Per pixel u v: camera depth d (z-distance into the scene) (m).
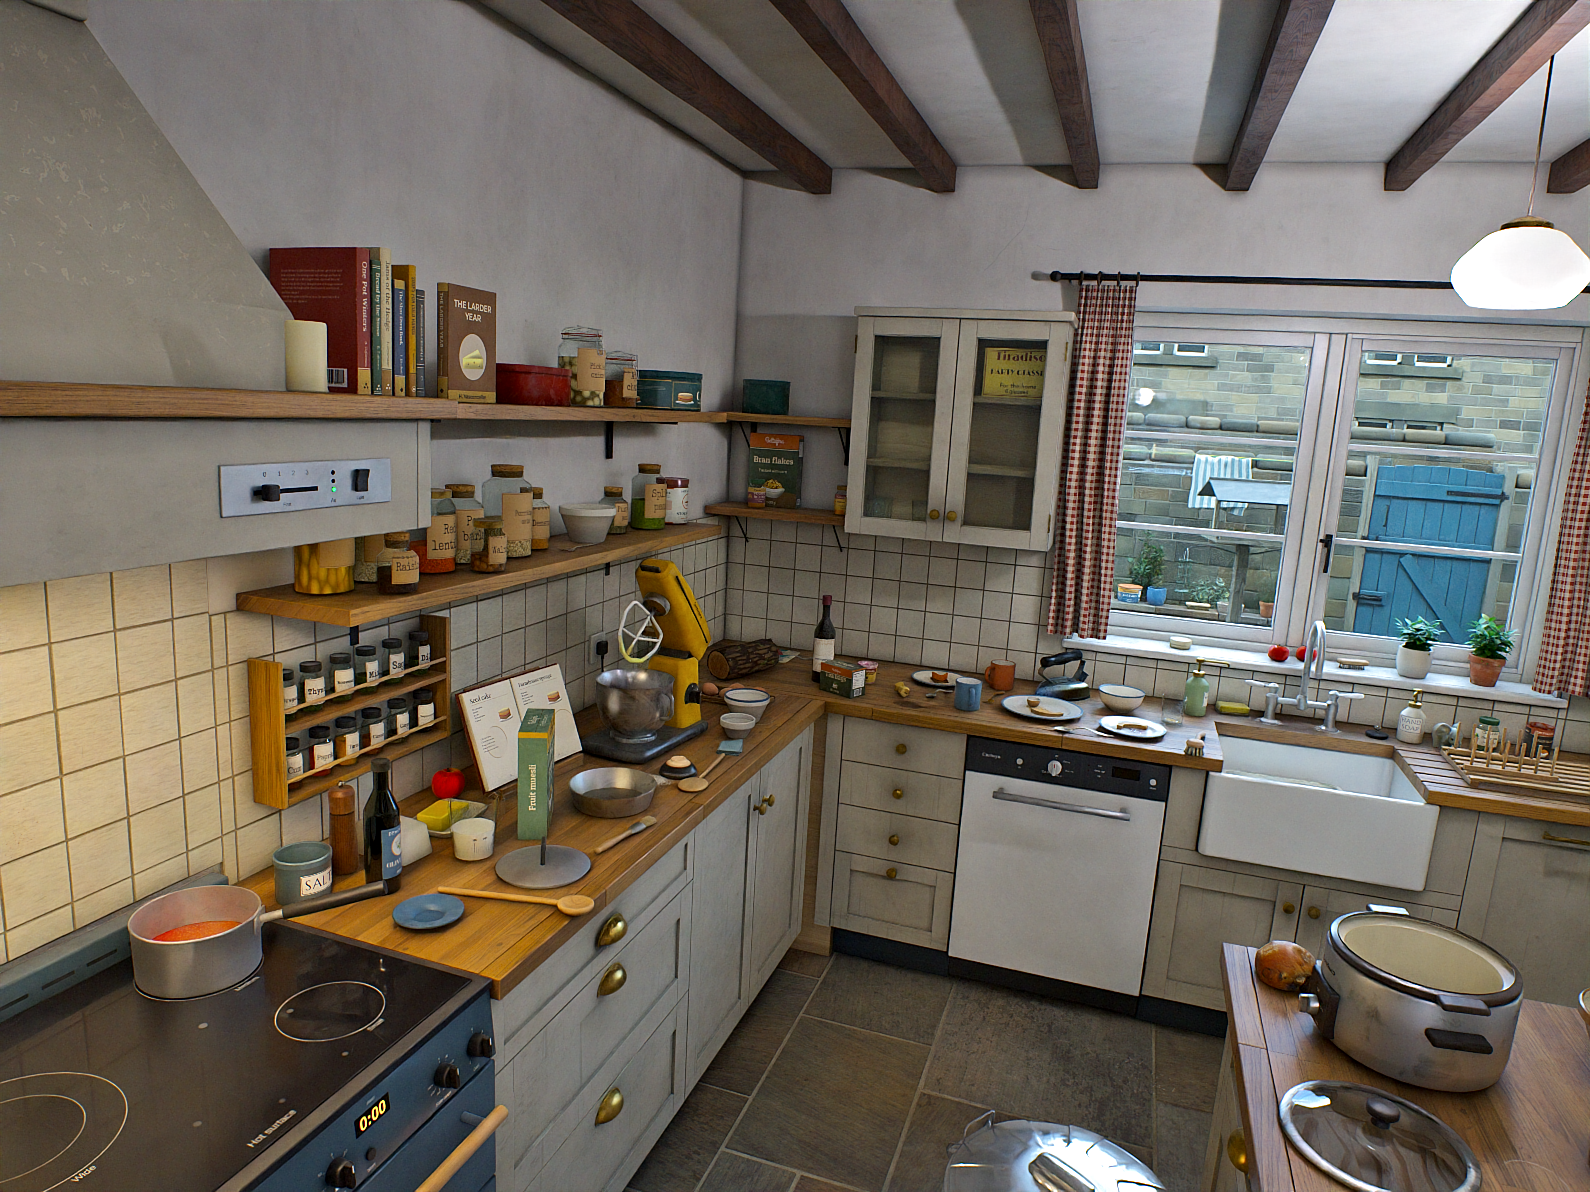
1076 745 2.978
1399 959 1.595
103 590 1.512
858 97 2.469
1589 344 3.047
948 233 3.472
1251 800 2.824
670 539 2.831
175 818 1.678
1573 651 2.994
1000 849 3.112
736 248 3.691
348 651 2.027
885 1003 3.145
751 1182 2.373
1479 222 2.958
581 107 2.620
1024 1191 1.715
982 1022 3.071
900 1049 2.917
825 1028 2.999
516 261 2.432
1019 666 3.610
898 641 3.744
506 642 2.557
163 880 1.667
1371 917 1.607
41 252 1.073
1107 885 3.019
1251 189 3.146
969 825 3.133
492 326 2.053
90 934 1.521
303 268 1.687
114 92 1.165
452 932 1.705
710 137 3.232
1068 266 3.361
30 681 1.420
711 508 3.659
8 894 1.418
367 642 2.077
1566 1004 2.671
